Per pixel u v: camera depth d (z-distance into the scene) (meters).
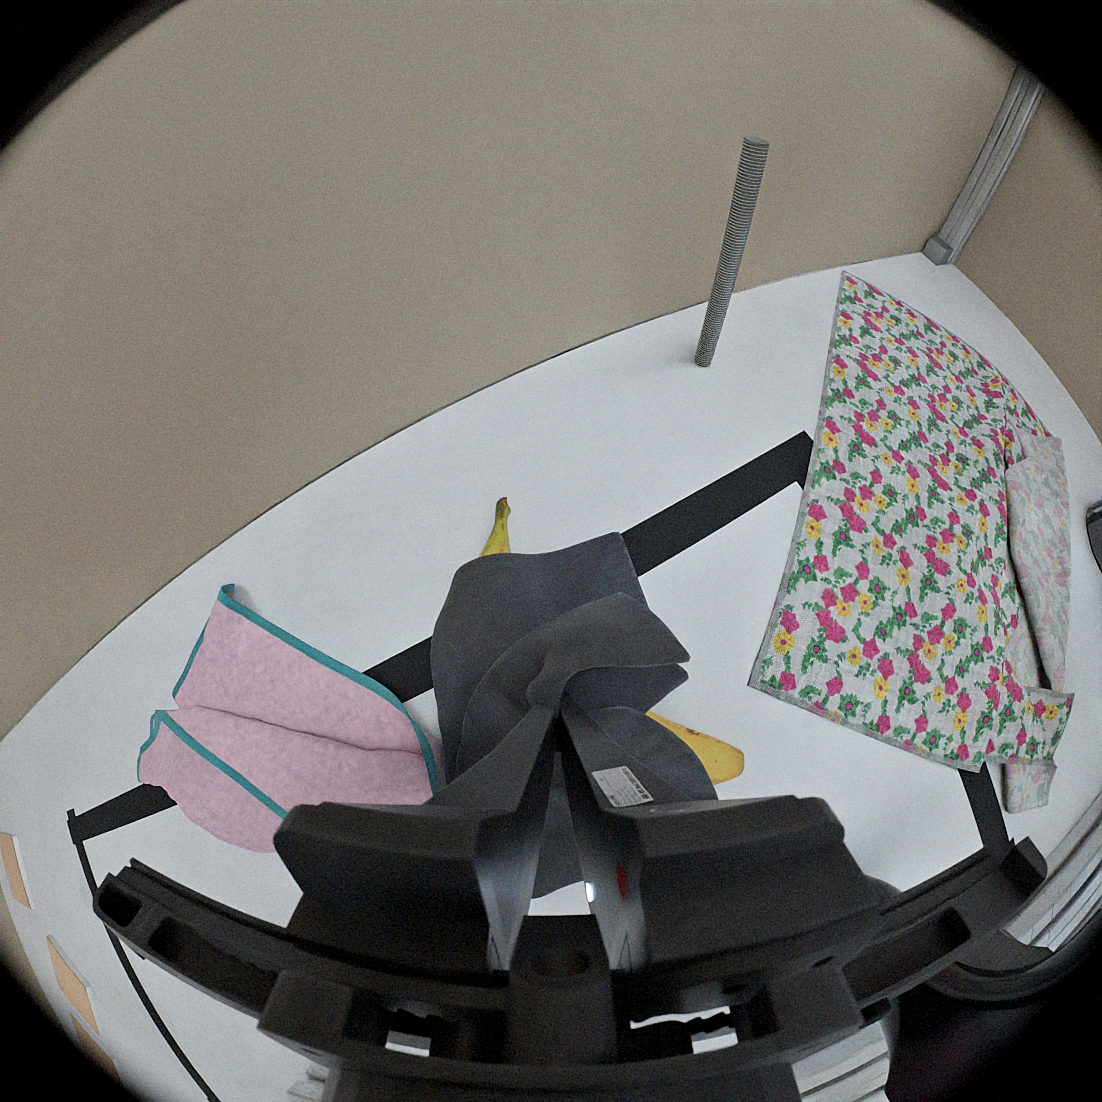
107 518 0.162
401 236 0.144
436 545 0.223
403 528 0.229
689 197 0.180
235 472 0.203
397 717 0.191
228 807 0.159
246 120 0.069
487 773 0.073
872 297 0.266
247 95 0.061
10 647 0.153
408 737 0.189
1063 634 0.142
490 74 0.092
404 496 0.235
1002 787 0.135
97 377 0.106
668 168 0.158
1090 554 0.166
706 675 0.188
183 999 0.119
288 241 0.120
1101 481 0.183
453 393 0.248
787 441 0.225
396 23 0.061
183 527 0.209
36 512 0.120
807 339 0.252
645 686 0.167
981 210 0.206
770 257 0.248
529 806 0.073
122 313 0.095
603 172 0.152
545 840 0.165
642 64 0.100
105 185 0.053
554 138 0.128
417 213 0.138
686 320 0.264
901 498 0.204
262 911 0.156
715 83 0.113
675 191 0.174
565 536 0.218
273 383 0.173
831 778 0.162
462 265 0.172
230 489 0.211
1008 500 0.186
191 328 0.123
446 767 0.176
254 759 0.172
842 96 0.118
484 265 0.178
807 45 0.087
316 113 0.080
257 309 0.137
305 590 0.222
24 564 0.131
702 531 0.212
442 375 0.231
